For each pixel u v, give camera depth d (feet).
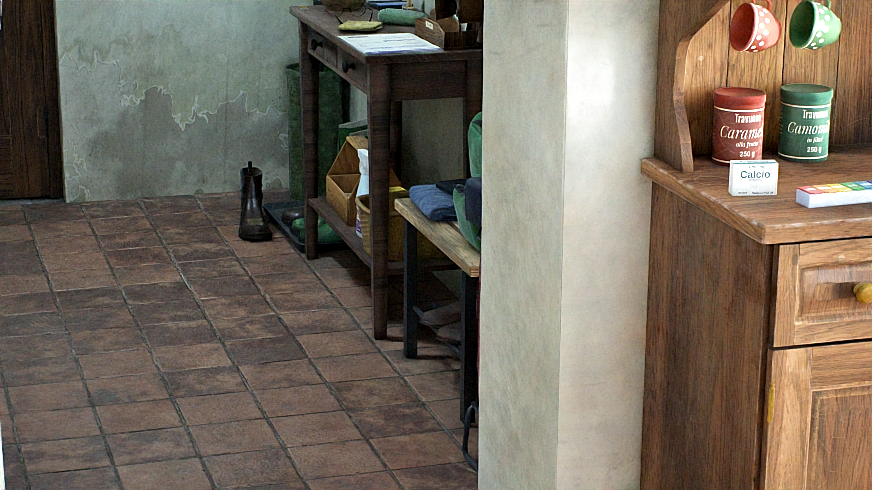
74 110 21.128
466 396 14.663
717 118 10.535
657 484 11.103
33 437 14.397
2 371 15.887
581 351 11.031
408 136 19.200
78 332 16.867
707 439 10.358
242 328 17.006
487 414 12.427
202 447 14.218
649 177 10.661
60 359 16.156
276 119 21.846
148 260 19.128
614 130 10.704
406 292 16.075
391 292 18.097
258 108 21.748
